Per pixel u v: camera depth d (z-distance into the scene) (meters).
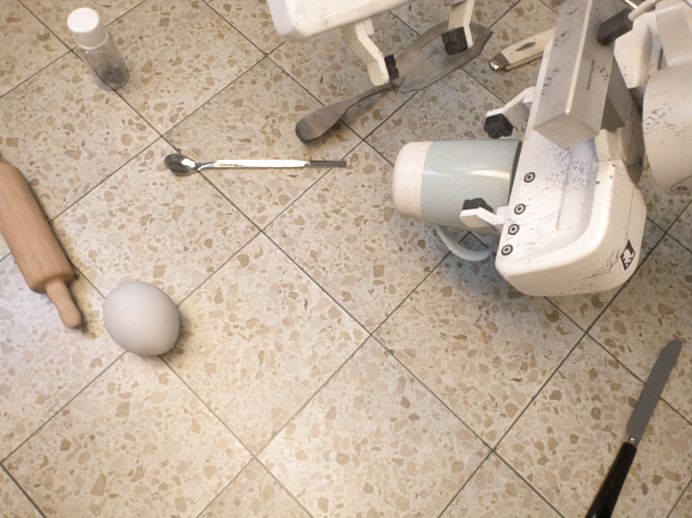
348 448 0.537
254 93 0.662
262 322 0.572
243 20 0.696
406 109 0.671
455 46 0.435
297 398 0.549
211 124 0.644
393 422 0.548
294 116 0.656
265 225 0.607
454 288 0.599
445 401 0.559
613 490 0.530
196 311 0.570
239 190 0.619
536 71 0.704
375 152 0.648
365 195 0.628
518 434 0.553
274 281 0.587
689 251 0.636
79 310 0.562
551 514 0.531
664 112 0.307
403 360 0.569
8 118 0.627
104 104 0.642
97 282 0.572
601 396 0.572
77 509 0.502
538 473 0.543
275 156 0.636
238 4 0.704
